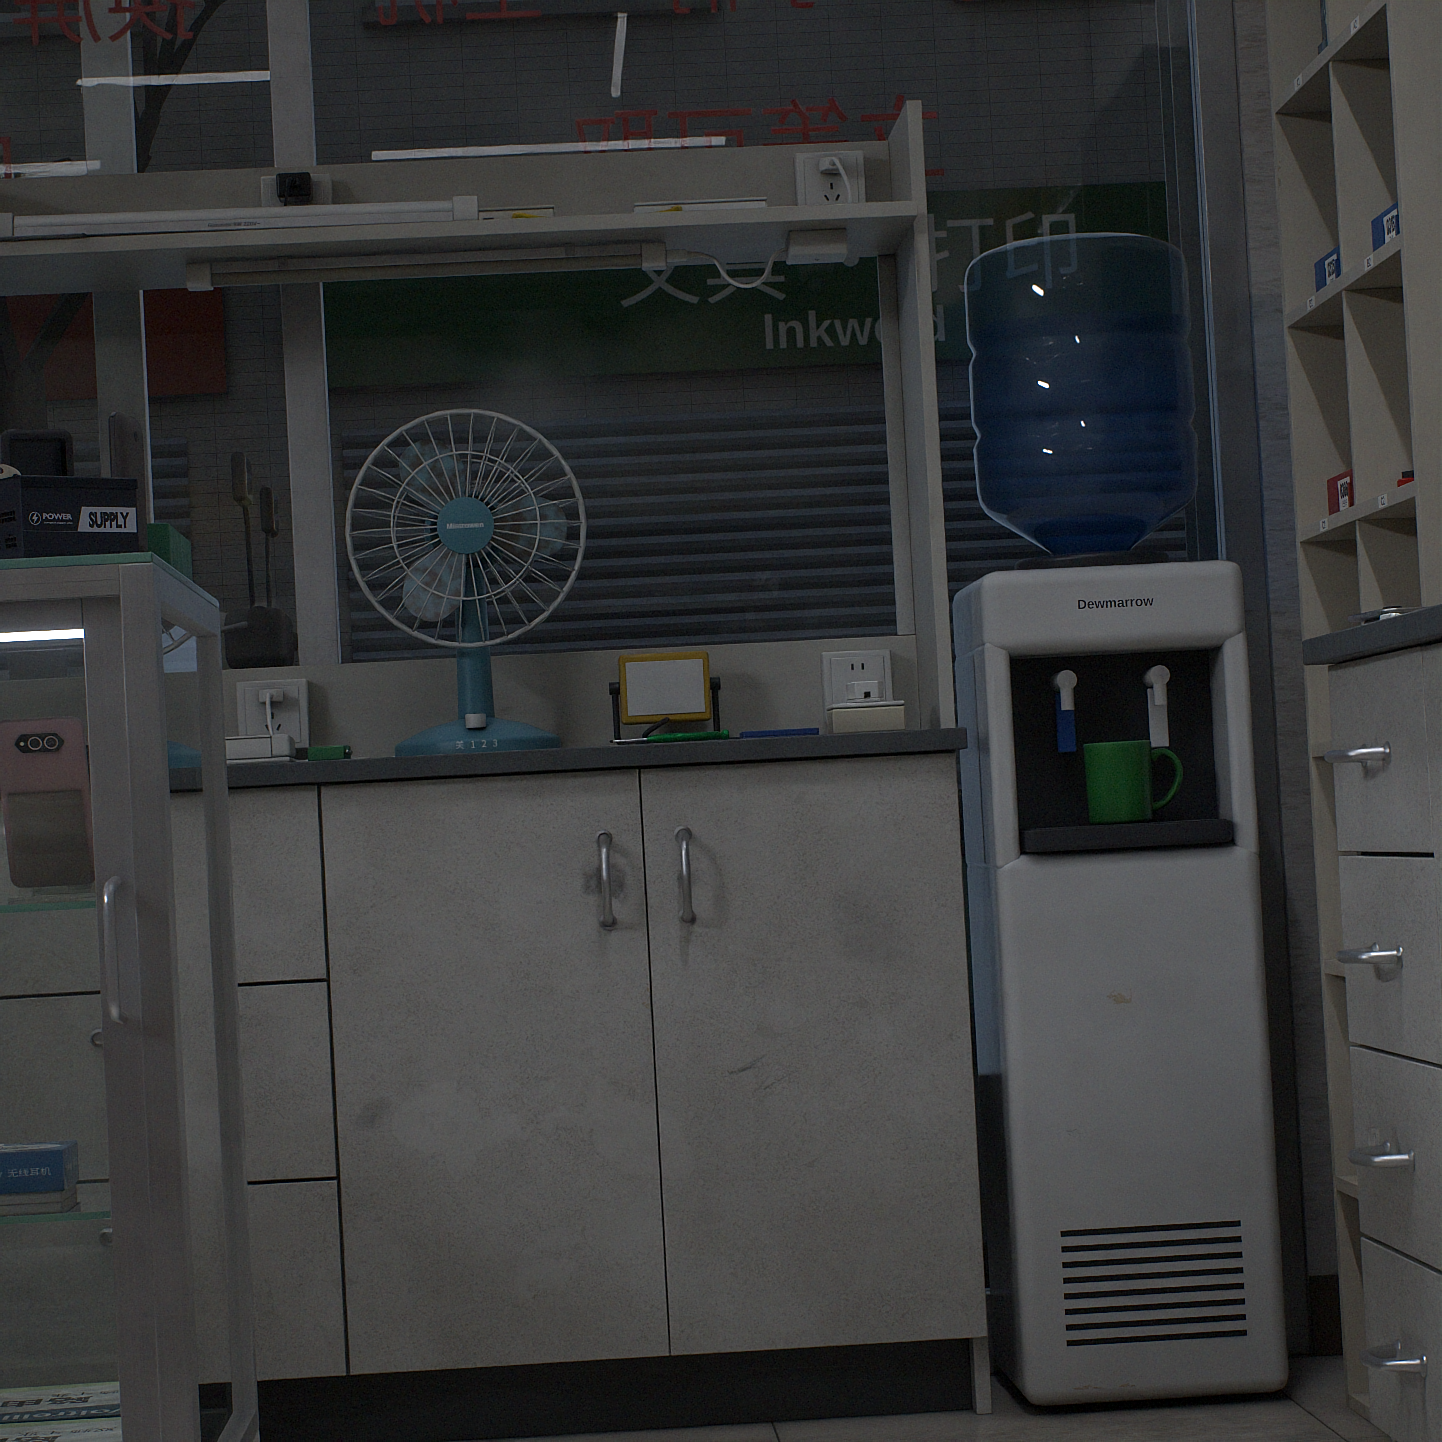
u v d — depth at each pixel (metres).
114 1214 2.703
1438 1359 3.267
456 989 4.274
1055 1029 4.275
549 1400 4.322
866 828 4.303
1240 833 4.298
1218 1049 4.284
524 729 4.392
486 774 4.318
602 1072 4.279
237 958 4.263
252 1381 3.198
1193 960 4.286
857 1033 4.295
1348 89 3.972
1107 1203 4.272
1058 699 4.362
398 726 4.564
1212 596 4.301
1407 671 3.251
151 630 2.692
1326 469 4.251
